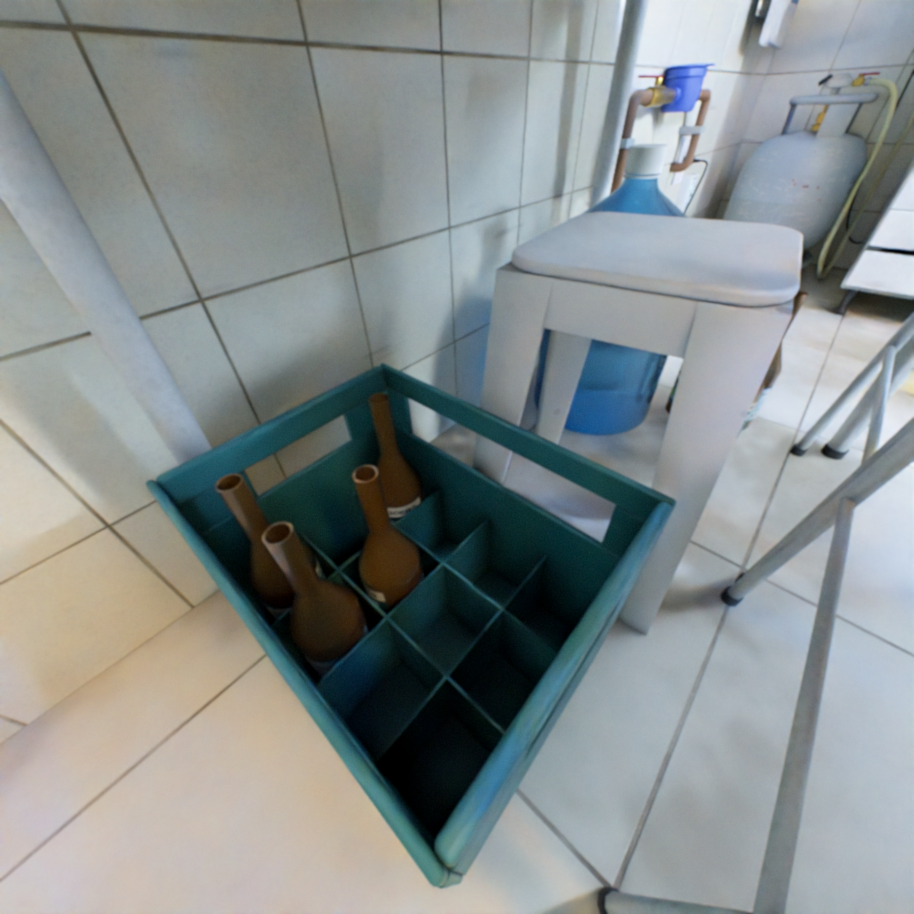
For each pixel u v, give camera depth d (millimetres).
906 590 564
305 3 378
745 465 765
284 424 429
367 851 384
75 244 272
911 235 1050
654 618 546
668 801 403
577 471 369
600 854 377
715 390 324
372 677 463
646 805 403
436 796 407
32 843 397
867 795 401
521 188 723
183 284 402
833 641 515
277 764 438
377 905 357
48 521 403
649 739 443
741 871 365
